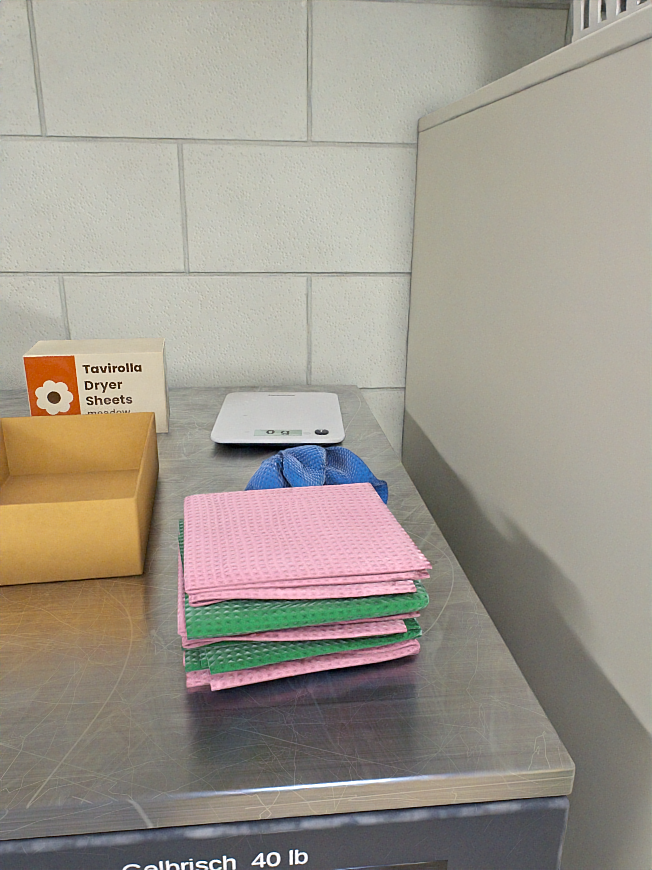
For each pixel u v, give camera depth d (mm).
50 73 996
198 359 1157
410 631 458
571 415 572
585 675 558
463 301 859
